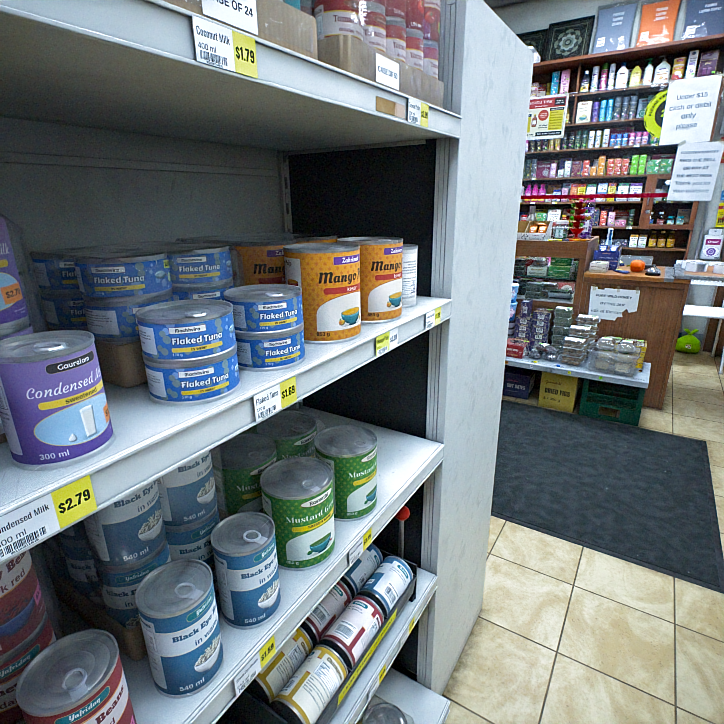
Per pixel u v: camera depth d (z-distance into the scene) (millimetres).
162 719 448
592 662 1383
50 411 308
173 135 705
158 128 637
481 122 836
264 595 537
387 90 553
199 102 477
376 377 1015
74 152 621
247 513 572
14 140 563
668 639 1451
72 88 412
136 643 497
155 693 472
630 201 4128
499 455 2496
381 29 562
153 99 460
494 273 1057
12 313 347
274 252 624
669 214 4176
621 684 1319
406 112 603
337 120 594
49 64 341
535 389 3367
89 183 644
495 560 1778
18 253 586
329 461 693
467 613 1398
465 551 1253
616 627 1494
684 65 3719
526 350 3104
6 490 296
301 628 803
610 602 1587
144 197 715
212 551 573
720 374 3601
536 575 1705
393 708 1027
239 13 383
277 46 397
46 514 297
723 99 3778
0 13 240
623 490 2183
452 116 724
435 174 805
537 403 3137
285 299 483
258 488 673
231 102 479
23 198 581
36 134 582
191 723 445
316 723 697
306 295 572
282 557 623
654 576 1693
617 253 3062
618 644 1437
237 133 693
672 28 3745
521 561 1772
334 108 517
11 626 387
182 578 477
